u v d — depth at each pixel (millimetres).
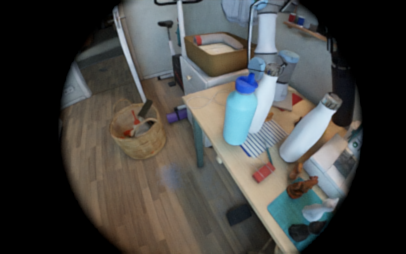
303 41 598
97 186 1027
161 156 1251
